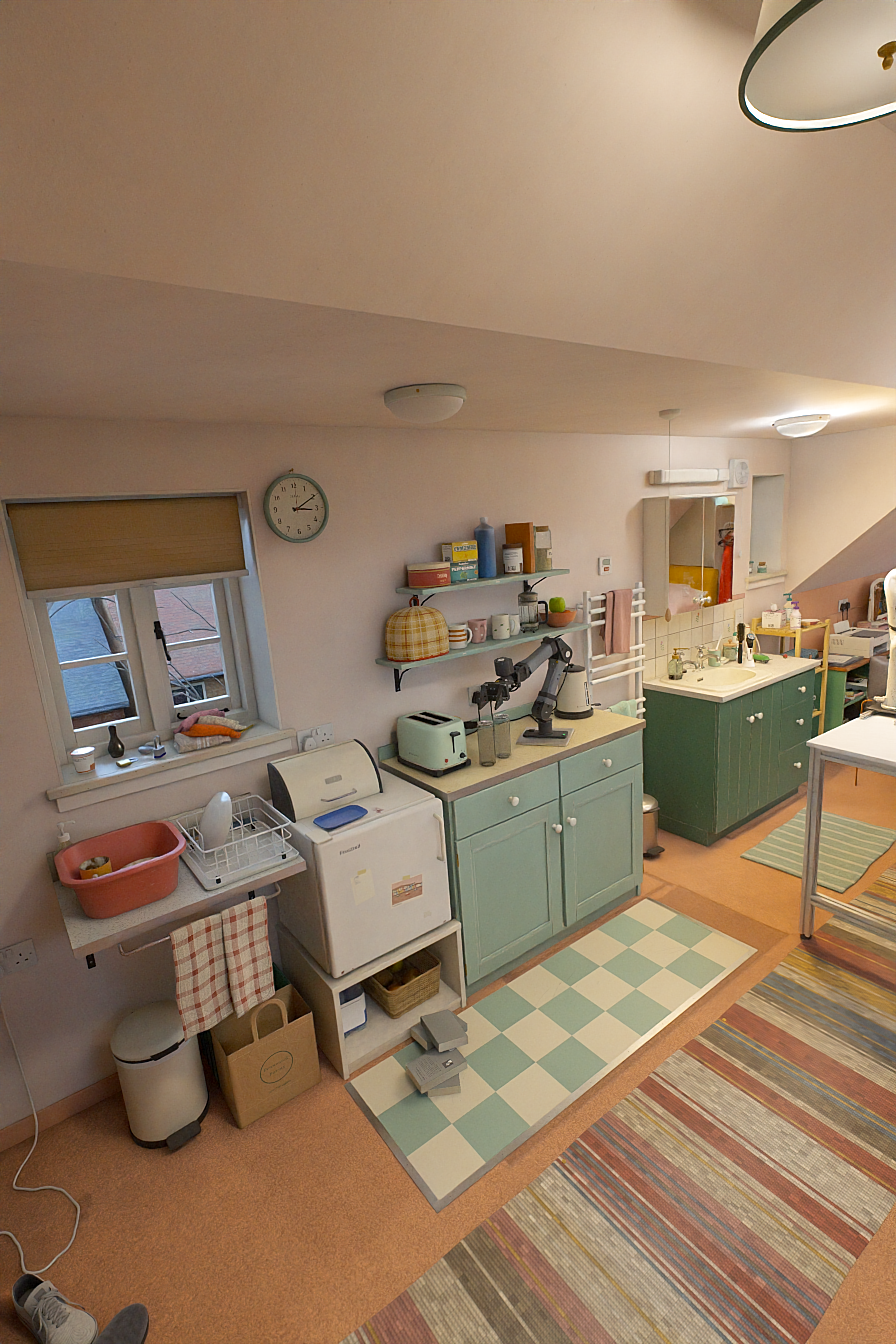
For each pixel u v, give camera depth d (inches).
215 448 84.05
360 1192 72.59
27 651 75.00
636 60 39.32
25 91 28.44
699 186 49.31
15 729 75.41
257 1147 78.84
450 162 39.34
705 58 41.18
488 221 43.75
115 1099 87.18
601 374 71.47
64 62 28.24
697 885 126.43
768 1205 68.00
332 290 42.78
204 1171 76.32
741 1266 62.77
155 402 69.11
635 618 137.24
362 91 34.19
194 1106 81.61
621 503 132.46
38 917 79.70
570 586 127.10
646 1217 67.72
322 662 97.59
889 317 78.52
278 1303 62.66
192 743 87.95
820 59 33.09
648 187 47.30
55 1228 71.12
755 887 124.39
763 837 142.60
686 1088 82.37
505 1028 94.33
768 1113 78.20
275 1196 72.83
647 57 39.47
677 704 139.05
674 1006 96.14
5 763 75.31
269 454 88.32
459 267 45.69
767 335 69.94
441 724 97.20
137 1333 59.87
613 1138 76.52
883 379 92.17
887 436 151.54
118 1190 74.81
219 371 58.32
